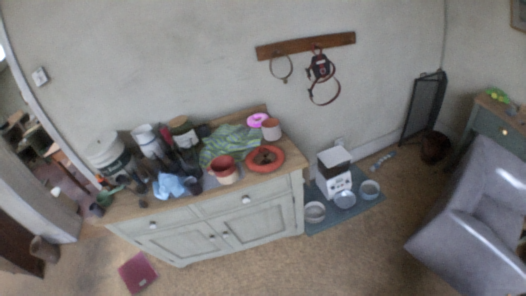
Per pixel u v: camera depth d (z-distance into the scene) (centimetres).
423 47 111.7
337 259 103.1
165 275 110.7
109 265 116.8
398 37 101.7
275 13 79.5
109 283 102.4
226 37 81.5
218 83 94.1
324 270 99.3
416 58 116.5
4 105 208.9
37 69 55.9
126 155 83.0
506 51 55.4
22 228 103.0
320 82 102.8
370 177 147.6
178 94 91.6
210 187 71.9
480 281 28.0
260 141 88.4
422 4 87.6
